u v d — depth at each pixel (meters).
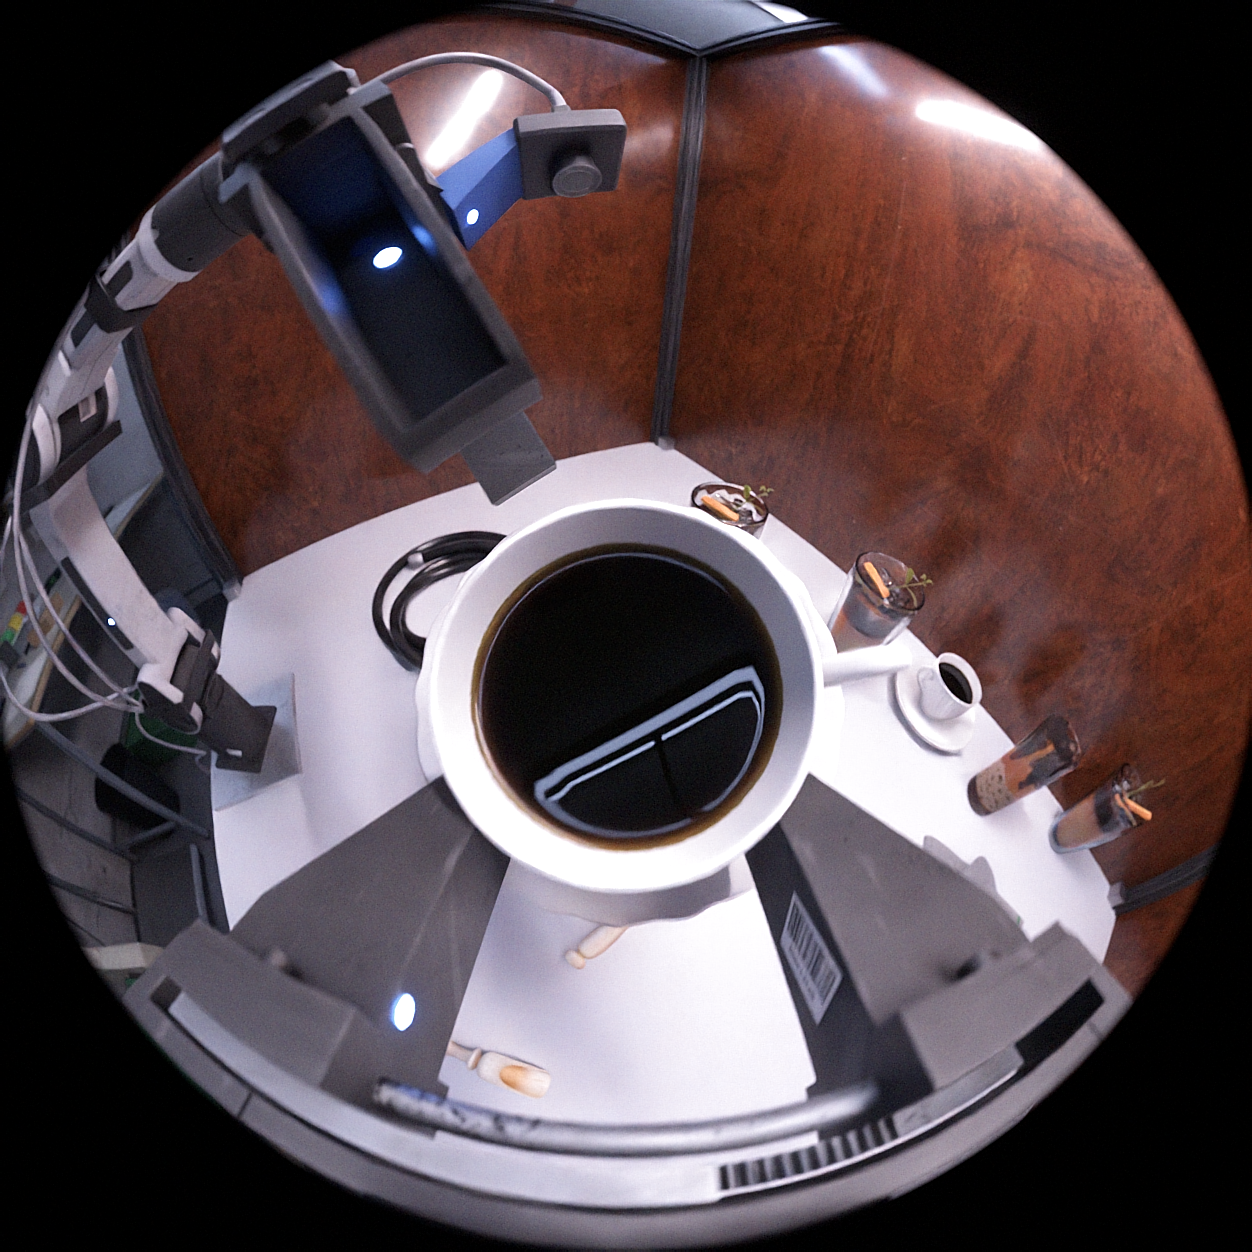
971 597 0.413
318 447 0.480
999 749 0.384
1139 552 0.171
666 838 0.079
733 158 0.335
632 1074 0.177
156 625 0.184
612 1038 0.201
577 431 0.758
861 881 0.052
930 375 0.342
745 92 0.210
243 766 0.296
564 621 0.094
